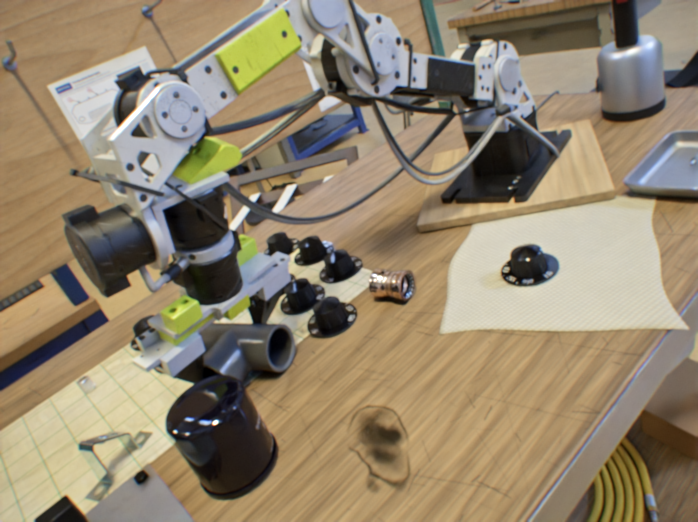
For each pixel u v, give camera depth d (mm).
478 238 720
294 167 2323
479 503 408
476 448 449
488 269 654
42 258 773
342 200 978
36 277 773
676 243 584
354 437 502
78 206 790
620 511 985
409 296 655
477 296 617
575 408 451
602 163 750
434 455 457
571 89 3630
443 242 742
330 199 1001
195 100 456
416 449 468
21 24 709
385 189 957
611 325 514
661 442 1084
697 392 1065
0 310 1119
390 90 608
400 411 510
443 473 440
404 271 643
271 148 3920
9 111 717
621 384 456
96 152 483
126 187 451
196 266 514
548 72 4085
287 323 697
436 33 1162
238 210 2397
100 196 806
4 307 1125
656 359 478
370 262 761
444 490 427
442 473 440
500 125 752
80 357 802
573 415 446
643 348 480
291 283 717
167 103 442
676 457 1049
